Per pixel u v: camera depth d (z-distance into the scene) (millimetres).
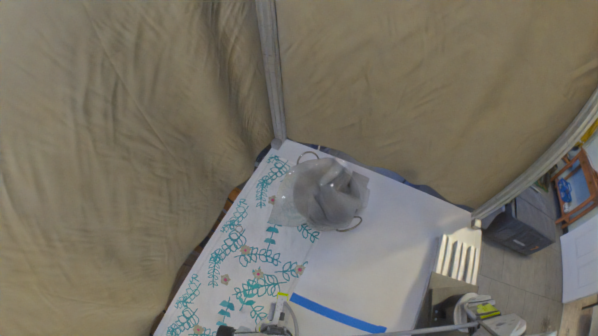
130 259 311
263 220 563
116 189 246
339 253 506
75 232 187
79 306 173
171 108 308
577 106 123
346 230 446
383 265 479
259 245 524
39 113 101
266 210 579
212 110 388
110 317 248
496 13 160
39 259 116
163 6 192
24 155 93
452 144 422
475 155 402
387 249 502
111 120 203
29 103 84
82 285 188
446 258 431
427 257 476
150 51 221
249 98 507
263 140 671
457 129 381
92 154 190
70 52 110
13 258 70
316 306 434
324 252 509
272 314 350
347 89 481
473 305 234
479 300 238
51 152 131
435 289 375
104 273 242
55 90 111
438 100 372
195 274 478
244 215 572
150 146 287
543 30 109
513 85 230
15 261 72
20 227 91
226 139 469
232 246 523
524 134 262
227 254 511
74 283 173
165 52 244
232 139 484
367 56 386
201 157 434
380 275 465
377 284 453
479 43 224
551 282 760
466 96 315
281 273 483
